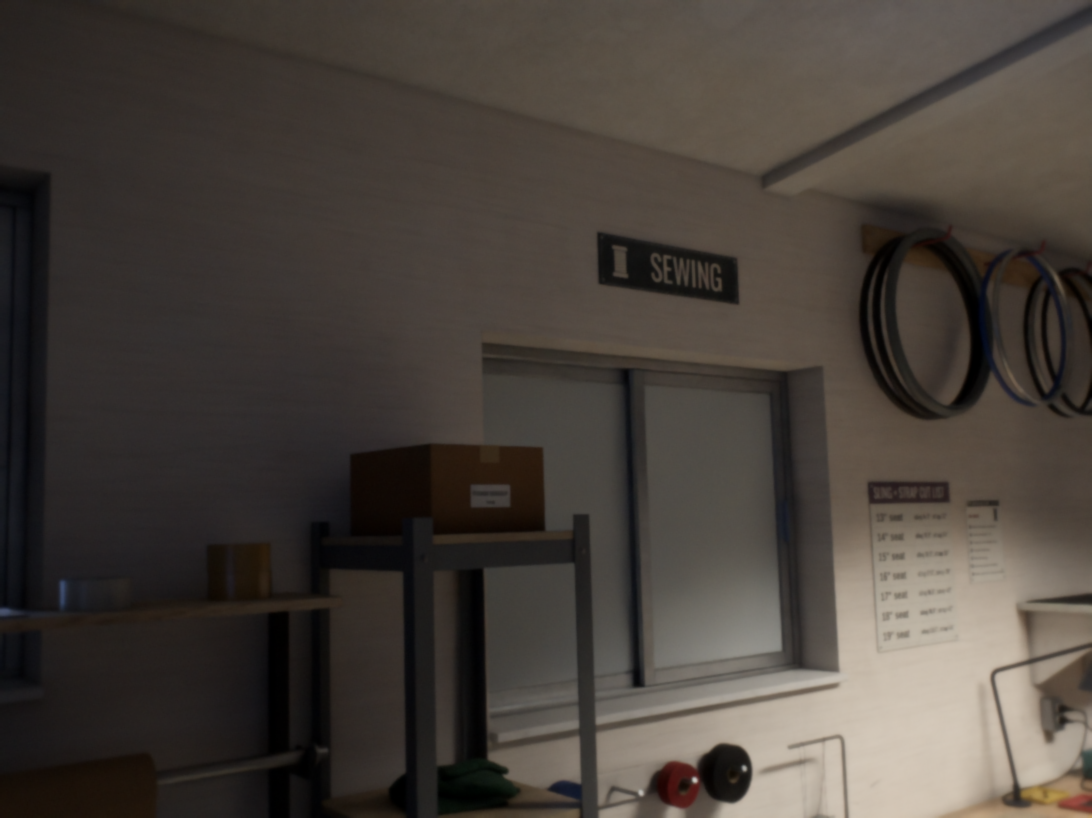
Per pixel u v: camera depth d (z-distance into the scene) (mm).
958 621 3413
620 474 2842
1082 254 4095
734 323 2909
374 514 2005
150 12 1989
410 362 2278
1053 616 3592
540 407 2702
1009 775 3503
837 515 3096
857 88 2571
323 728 2061
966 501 3504
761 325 2975
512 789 2013
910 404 3225
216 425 2009
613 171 2691
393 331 2260
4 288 1936
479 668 2273
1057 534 3840
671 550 2884
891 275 3147
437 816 1750
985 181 3250
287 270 2127
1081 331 4097
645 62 2350
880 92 2604
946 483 3440
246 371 2055
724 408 3064
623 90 2464
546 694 2617
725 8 2171
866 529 3172
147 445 1928
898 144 2820
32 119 1863
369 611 2163
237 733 1976
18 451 1921
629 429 2867
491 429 2604
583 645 1968
